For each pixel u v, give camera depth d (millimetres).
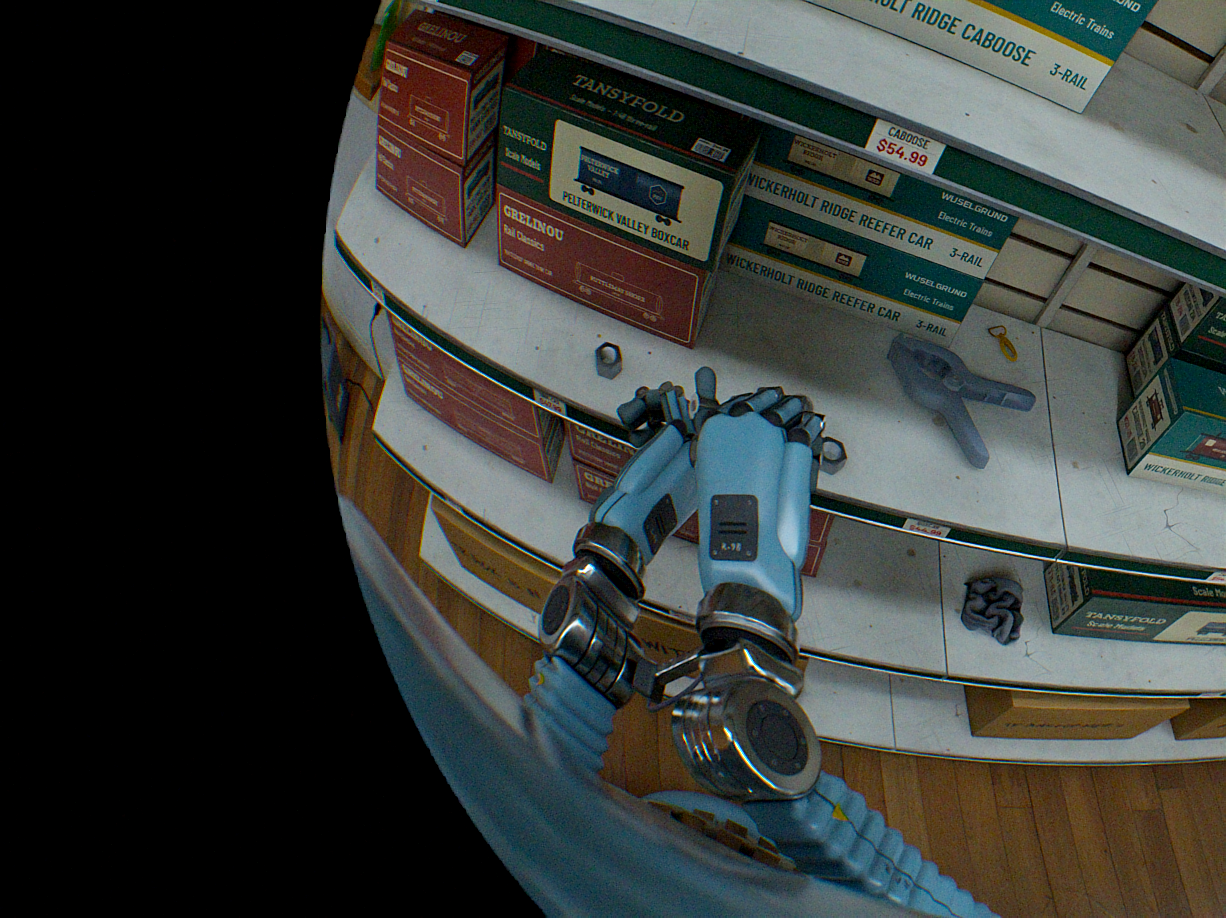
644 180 441
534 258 432
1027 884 1069
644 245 480
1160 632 1165
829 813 244
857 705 1086
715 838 404
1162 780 1471
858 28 422
